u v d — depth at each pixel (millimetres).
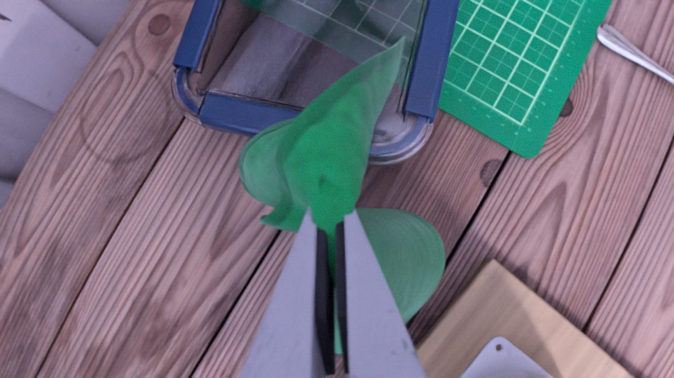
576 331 332
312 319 82
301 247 97
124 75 413
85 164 404
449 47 306
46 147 410
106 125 407
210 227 385
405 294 225
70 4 590
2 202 634
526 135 371
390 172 379
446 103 380
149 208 392
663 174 359
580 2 383
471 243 366
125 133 404
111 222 394
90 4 624
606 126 369
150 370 372
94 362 377
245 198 386
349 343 77
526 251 361
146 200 394
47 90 612
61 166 406
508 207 367
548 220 363
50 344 384
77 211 398
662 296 345
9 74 534
